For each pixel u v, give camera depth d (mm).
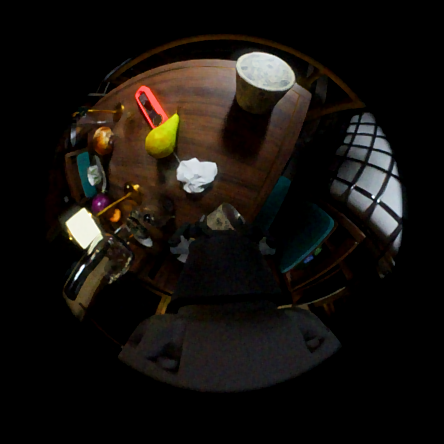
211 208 242
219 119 126
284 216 1057
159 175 203
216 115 122
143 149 164
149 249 483
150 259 853
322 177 548
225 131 139
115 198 276
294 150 634
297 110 86
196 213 258
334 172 403
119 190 247
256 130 130
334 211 188
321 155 571
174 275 826
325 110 138
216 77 70
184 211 260
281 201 480
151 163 186
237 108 110
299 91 57
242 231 115
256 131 131
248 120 121
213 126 135
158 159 179
